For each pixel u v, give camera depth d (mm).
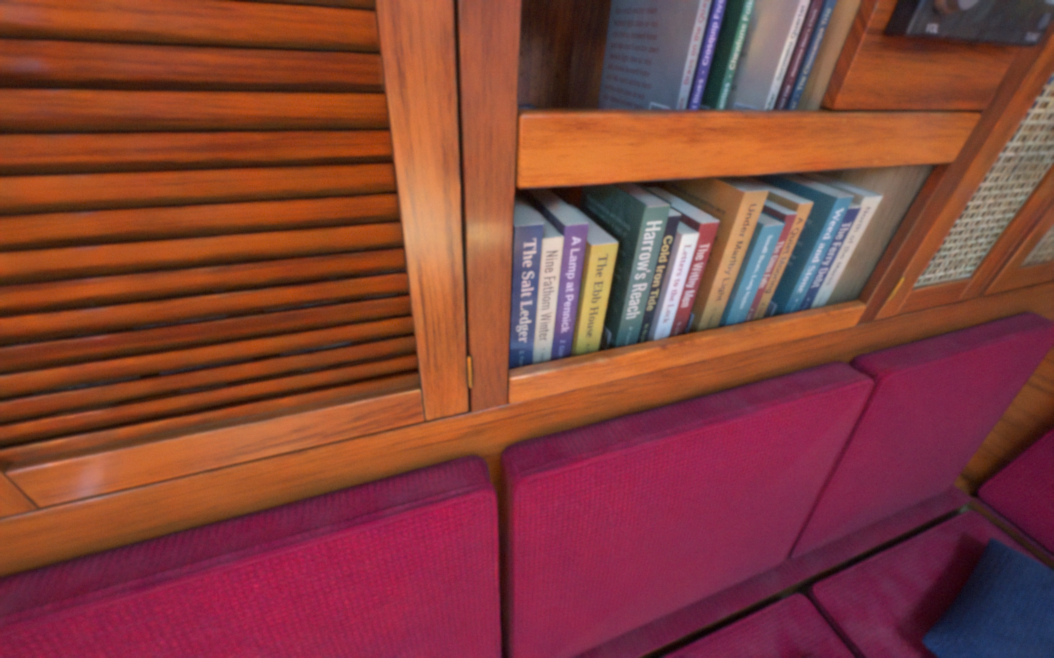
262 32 233
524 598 561
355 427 402
